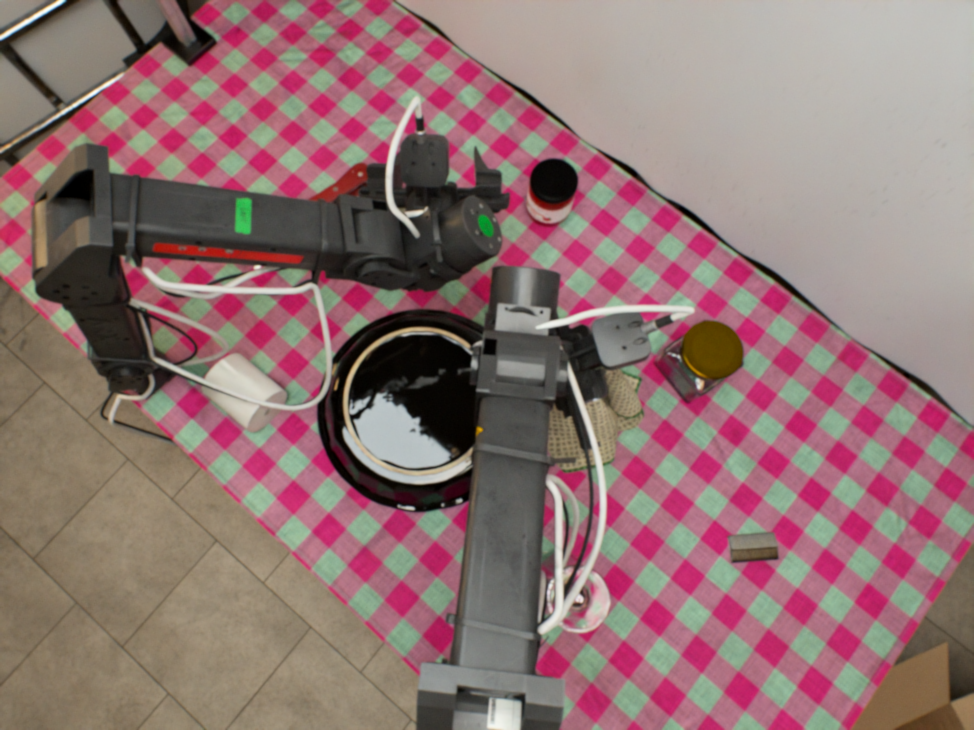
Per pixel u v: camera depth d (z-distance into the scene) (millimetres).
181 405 872
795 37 623
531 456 450
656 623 804
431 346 841
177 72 1003
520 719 418
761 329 900
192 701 1429
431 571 819
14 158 1445
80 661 1449
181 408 871
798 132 701
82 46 1370
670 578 817
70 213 524
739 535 825
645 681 787
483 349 496
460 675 377
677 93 782
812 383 881
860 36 577
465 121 982
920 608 809
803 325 901
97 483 1547
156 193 510
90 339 675
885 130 631
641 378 880
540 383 489
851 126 650
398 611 807
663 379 882
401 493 807
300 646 1457
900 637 800
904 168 652
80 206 530
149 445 1570
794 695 784
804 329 900
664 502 841
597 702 781
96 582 1491
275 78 1000
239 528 1521
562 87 923
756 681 788
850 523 834
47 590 1486
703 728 775
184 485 1546
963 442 861
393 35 1020
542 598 560
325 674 1443
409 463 803
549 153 968
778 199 796
